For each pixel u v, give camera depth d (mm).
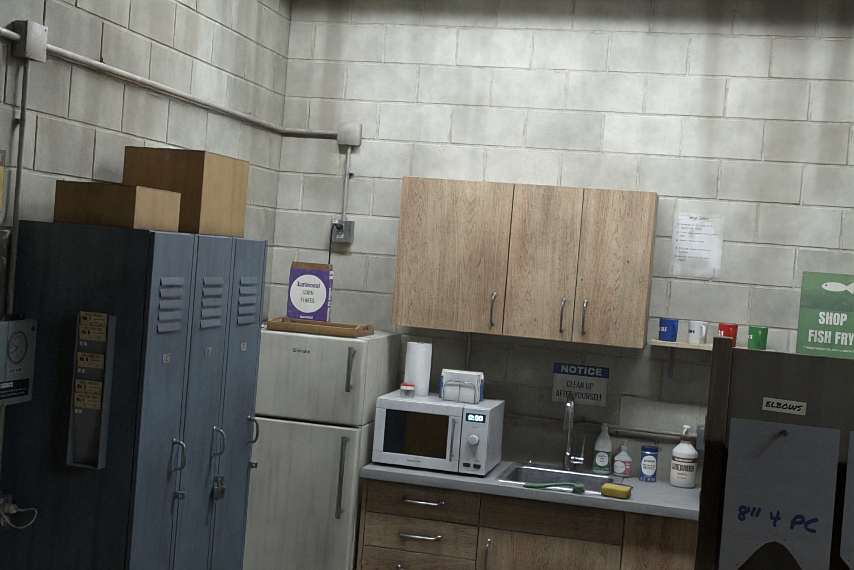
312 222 5569
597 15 5251
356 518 4945
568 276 4961
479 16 5376
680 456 5020
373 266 5499
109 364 3432
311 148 5568
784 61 5064
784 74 5064
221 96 4895
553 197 4975
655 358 5199
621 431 5231
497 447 5128
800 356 2408
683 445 5041
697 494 4900
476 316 5054
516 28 5339
